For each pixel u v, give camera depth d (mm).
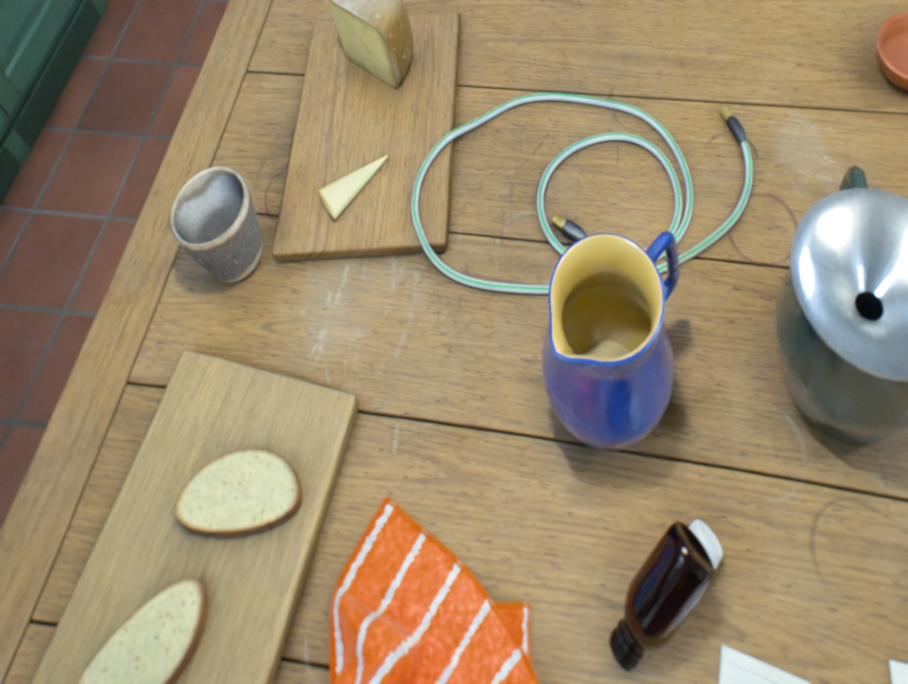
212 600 738
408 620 724
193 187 899
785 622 695
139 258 959
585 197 932
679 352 823
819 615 695
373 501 782
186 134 1051
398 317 880
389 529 764
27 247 1943
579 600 719
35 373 1768
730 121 950
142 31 2285
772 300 842
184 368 859
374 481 792
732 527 735
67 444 851
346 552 762
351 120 1008
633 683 684
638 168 945
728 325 833
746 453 766
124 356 895
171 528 775
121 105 2147
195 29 2266
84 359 899
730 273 862
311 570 758
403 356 855
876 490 740
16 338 1819
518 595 726
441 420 816
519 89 1030
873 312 807
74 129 2120
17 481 1651
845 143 931
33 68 2083
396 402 830
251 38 1129
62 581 783
